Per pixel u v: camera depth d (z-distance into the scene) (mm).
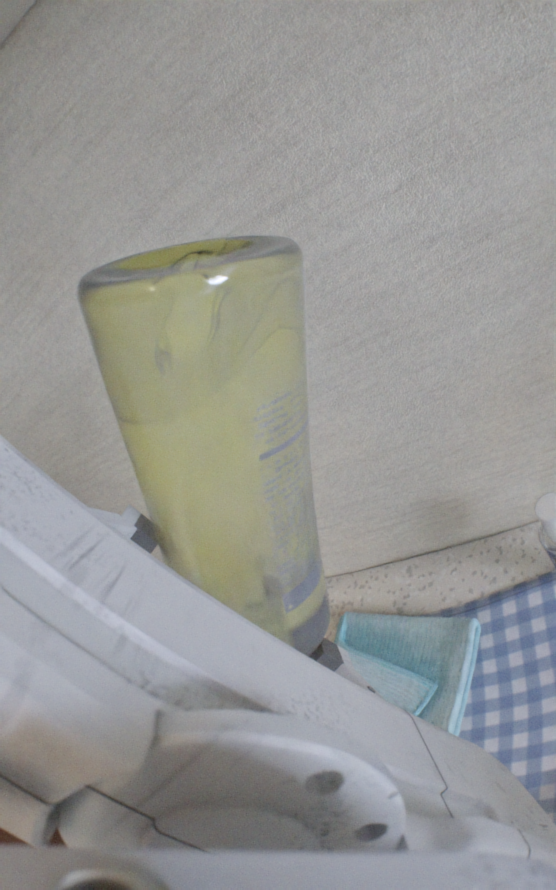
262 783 65
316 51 201
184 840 63
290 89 218
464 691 361
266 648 117
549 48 172
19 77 220
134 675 79
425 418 366
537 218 242
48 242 306
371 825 73
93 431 444
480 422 359
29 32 199
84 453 472
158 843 63
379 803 68
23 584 79
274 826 64
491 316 295
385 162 240
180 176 263
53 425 449
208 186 266
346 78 209
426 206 253
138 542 155
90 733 56
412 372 338
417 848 68
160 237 294
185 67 215
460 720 347
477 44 181
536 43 172
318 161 246
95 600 87
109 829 65
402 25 183
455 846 65
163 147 251
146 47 207
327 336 329
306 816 67
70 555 94
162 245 298
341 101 219
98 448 461
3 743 53
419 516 454
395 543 493
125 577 103
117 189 273
